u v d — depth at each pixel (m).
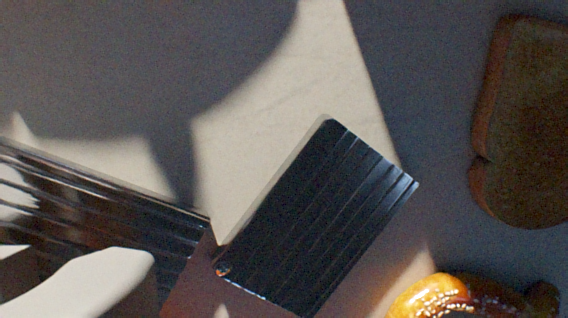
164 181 0.250
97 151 0.235
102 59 0.222
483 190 0.304
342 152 0.266
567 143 0.314
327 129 0.260
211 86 0.241
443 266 0.333
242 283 0.275
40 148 0.226
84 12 0.213
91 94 0.225
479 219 0.329
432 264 0.329
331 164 0.267
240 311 0.293
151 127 0.239
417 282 0.326
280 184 0.262
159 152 0.244
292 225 0.273
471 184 0.311
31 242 0.230
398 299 0.322
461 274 0.327
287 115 0.259
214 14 0.230
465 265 0.339
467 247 0.334
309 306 0.296
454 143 0.301
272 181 0.265
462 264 0.338
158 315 0.208
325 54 0.254
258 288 0.279
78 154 0.232
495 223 0.335
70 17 0.212
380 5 0.255
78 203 0.231
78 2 0.211
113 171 0.240
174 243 0.254
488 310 0.334
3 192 0.219
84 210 0.233
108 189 0.233
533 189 0.318
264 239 0.270
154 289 0.202
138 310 0.174
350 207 0.280
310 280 0.289
